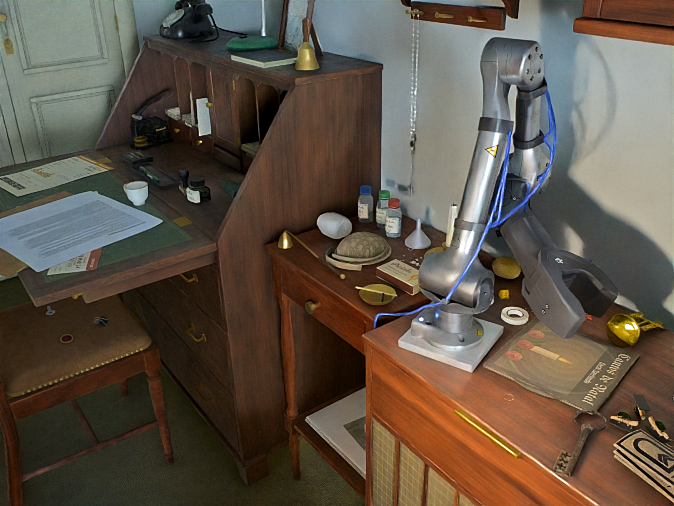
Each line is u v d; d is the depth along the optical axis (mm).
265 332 1618
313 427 1668
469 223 987
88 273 1320
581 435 859
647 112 1034
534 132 1045
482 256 1401
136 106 2121
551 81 1167
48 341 1636
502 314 1137
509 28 1209
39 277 1309
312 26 1615
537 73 947
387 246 1404
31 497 1755
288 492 1760
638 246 1117
